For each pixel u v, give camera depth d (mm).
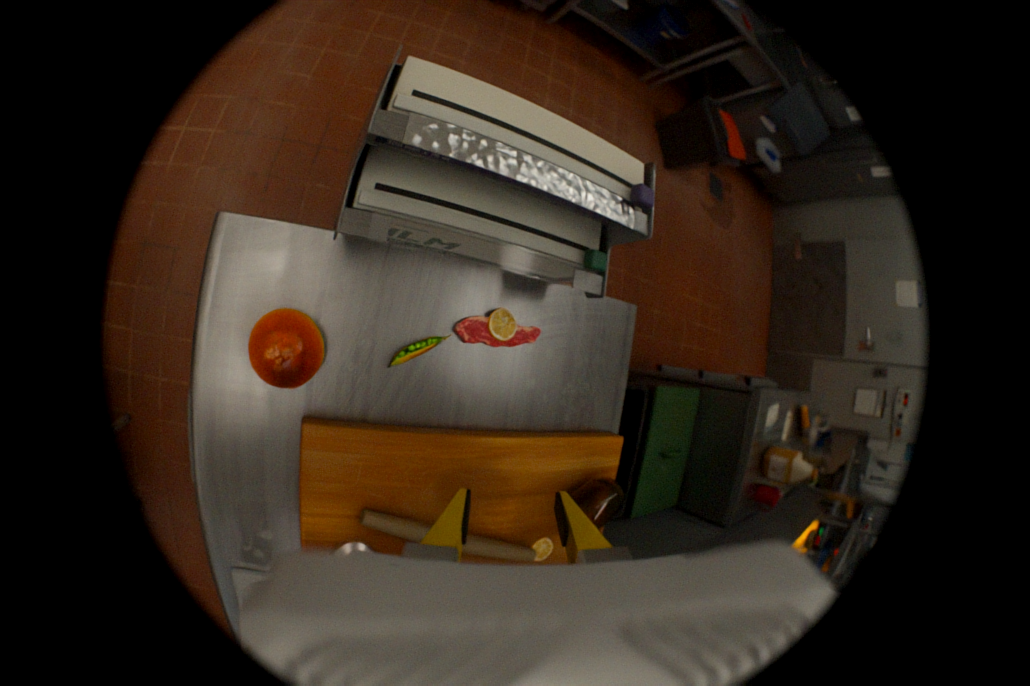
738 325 2721
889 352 1972
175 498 941
